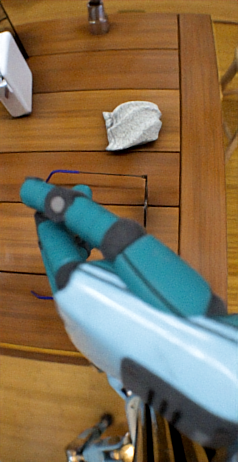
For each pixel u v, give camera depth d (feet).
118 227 0.279
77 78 1.083
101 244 0.287
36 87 1.095
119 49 1.100
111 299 0.252
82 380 3.086
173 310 0.237
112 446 2.164
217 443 0.222
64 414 3.021
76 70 1.093
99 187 0.972
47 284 0.919
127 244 0.273
